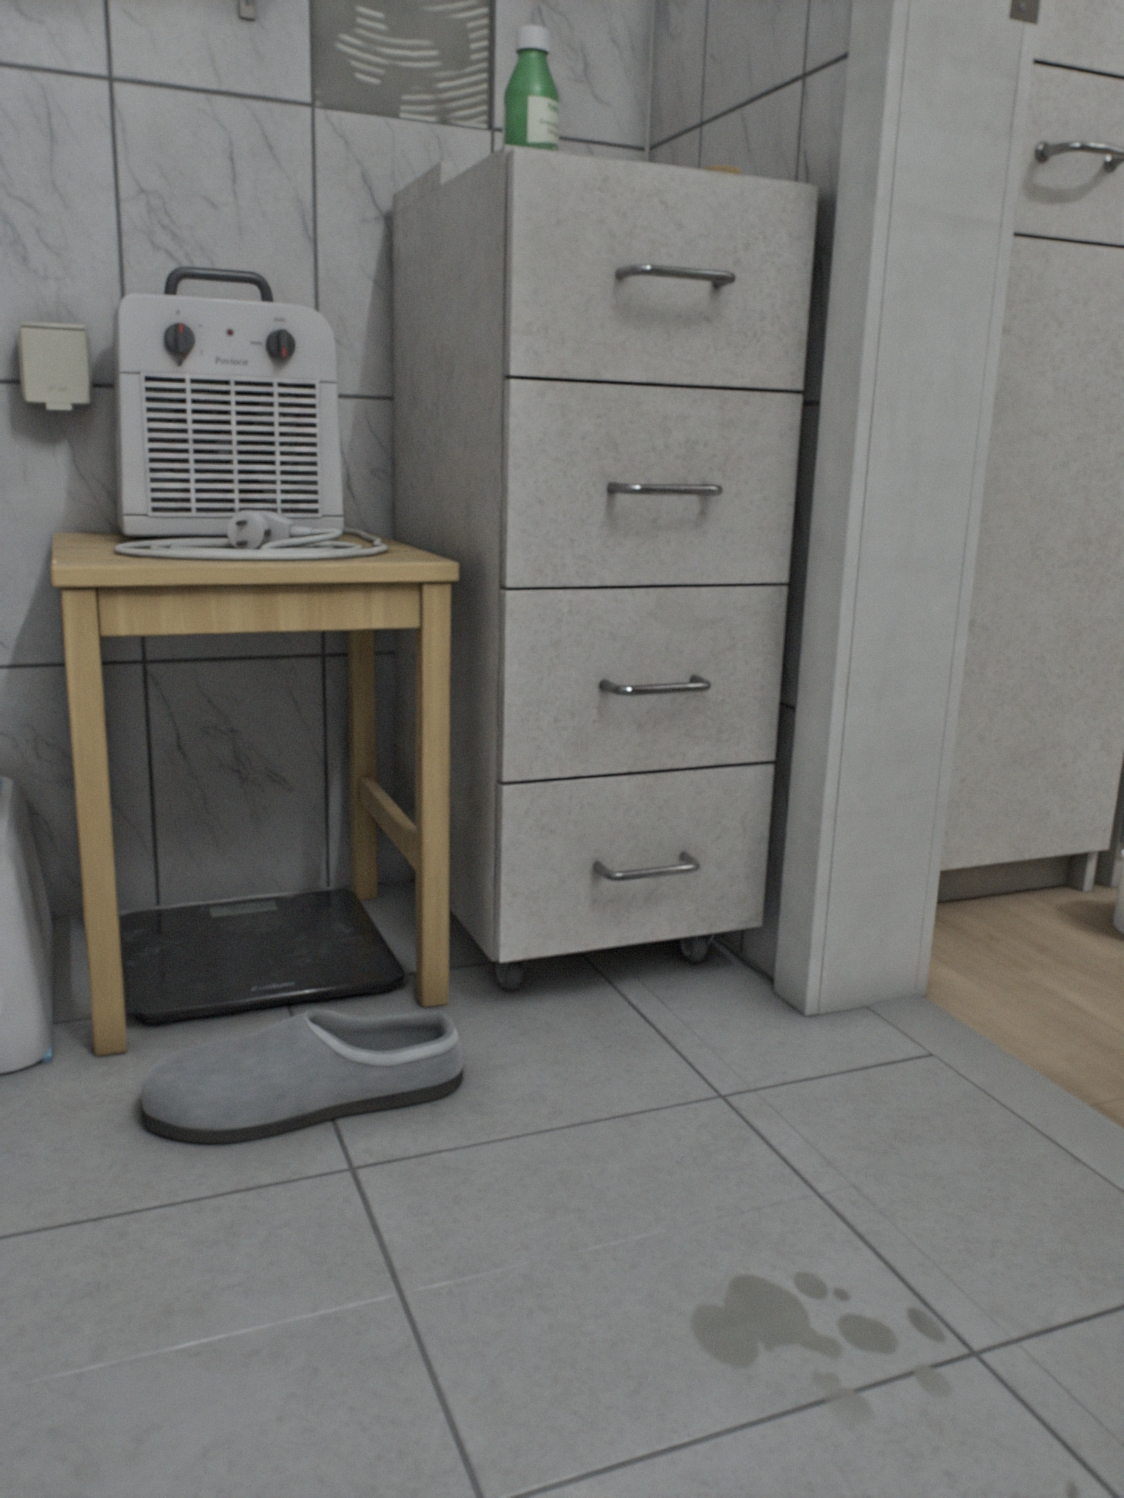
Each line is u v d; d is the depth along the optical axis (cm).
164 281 129.2
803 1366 76.0
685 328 108.4
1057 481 139.8
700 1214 90.7
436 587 111.7
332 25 130.1
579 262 103.3
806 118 114.8
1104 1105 107.7
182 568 102.3
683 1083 109.2
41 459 129.0
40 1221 87.6
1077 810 153.9
